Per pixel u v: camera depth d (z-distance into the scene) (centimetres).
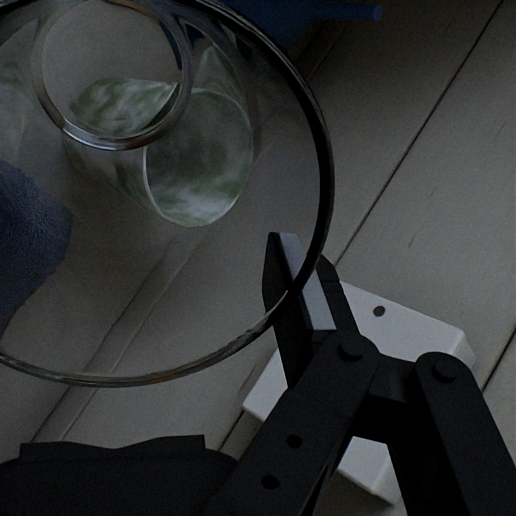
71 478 10.4
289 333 15.2
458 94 42.4
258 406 33.5
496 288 34.2
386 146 43.1
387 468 28.8
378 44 48.7
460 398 12.6
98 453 11.0
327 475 12.1
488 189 37.6
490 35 43.6
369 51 48.8
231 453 37.0
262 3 42.7
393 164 42.0
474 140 39.8
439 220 38.1
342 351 13.1
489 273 34.9
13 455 44.3
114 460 10.8
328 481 13.0
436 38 46.0
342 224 41.6
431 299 35.8
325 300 14.6
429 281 36.4
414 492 13.1
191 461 10.9
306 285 14.9
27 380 43.3
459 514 11.0
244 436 37.2
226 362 40.5
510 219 35.9
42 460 10.7
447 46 45.1
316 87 49.7
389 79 46.2
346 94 47.7
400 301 36.7
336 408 12.1
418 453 13.9
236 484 10.0
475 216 37.1
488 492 11.0
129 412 42.3
